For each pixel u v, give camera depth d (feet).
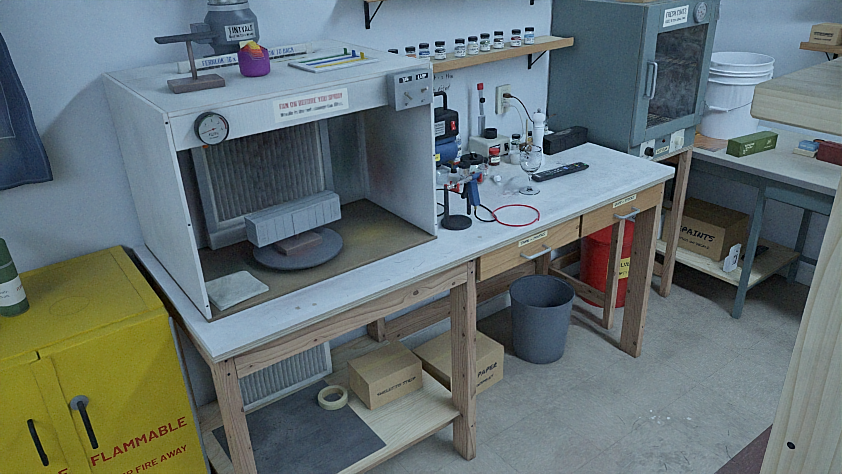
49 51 5.575
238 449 5.498
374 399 7.439
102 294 5.598
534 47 8.274
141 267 6.720
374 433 7.144
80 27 5.651
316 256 5.956
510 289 9.184
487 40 8.137
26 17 5.394
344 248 6.270
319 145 6.700
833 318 1.791
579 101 9.018
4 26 5.325
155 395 5.528
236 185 6.355
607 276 9.575
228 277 5.724
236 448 5.510
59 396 5.006
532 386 8.797
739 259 10.506
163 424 5.673
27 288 5.740
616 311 10.357
